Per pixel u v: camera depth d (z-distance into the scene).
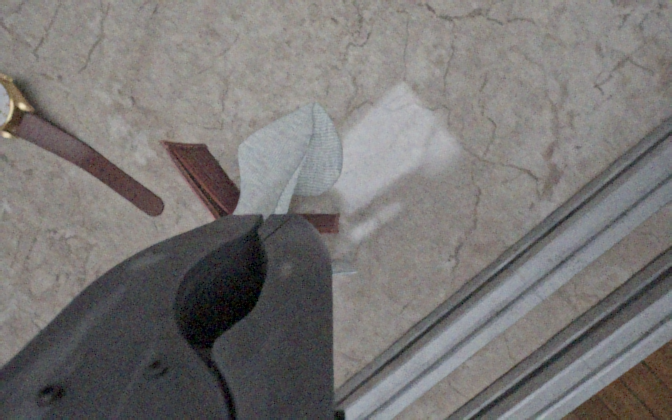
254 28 0.222
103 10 0.224
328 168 0.231
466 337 0.223
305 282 0.077
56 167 0.242
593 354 0.217
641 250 0.235
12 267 0.255
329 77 0.225
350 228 0.241
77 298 0.072
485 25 0.217
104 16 0.224
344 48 0.222
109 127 0.236
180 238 0.103
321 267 0.083
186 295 0.081
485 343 0.218
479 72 0.221
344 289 0.248
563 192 0.231
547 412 0.225
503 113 0.225
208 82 0.229
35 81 0.233
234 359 0.058
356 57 0.223
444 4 0.216
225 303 0.104
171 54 0.227
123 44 0.227
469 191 0.233
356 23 0.219
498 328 0.216
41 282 0.256
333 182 0.234
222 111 0.231
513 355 0.251
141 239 0.248
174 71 0.228
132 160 0.239
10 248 0.252
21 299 0.259
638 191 0.200
